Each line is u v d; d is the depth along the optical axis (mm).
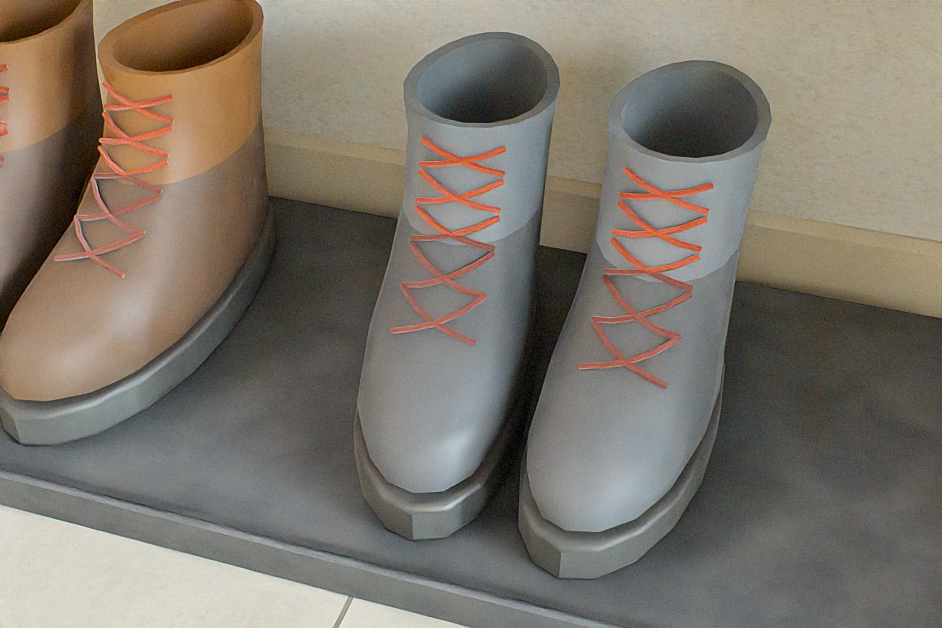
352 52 969
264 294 922
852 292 945
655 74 794
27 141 845
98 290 779
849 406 828
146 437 793
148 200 798
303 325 892
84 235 800
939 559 718
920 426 813
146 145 801
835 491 762
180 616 718
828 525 739
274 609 723
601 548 685
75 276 785
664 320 717
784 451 791
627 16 883
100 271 786
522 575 704
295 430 800
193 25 886
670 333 711
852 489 764
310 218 1007
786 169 914
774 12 848
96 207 806
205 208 825
